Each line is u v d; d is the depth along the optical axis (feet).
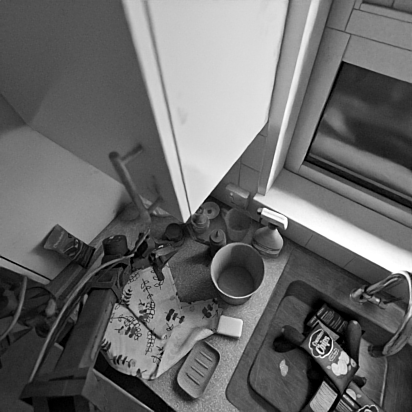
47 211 2.393
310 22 1.490
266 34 1.320
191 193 1.384
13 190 2.037
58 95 1.178
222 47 1.016
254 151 2.424
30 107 1.544
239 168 2.753
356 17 1.698
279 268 3.026
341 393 2.483
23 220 2.223
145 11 0.655
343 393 2.493
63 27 0.782
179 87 0.892
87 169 2.589
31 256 2.459
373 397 2.785
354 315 2.846
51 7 0.745
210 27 0.893
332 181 2.861
